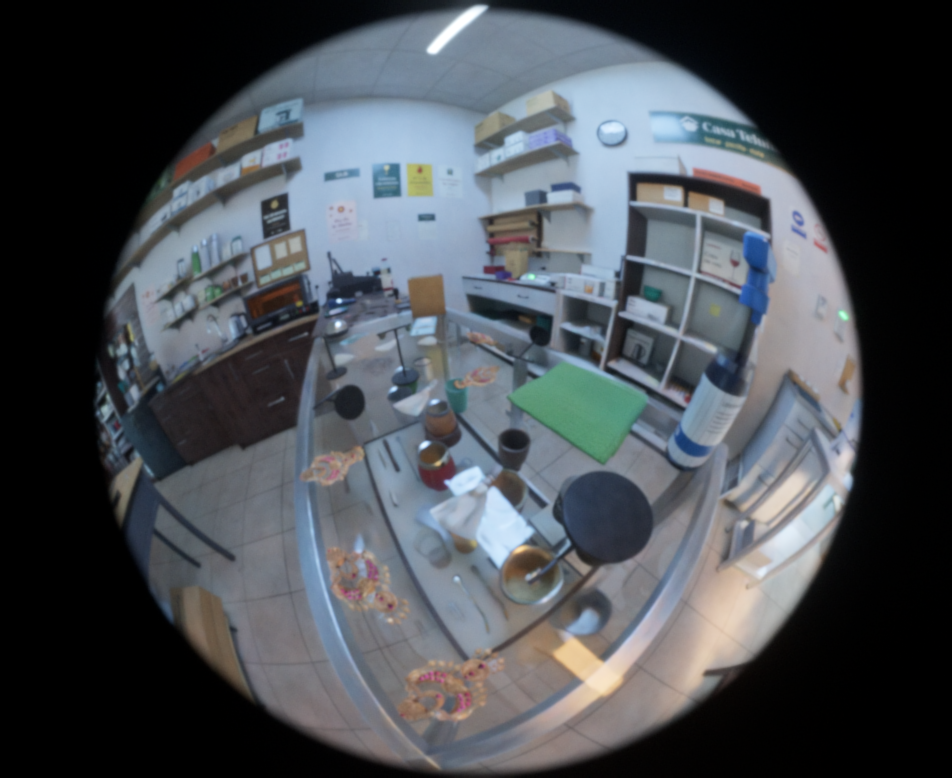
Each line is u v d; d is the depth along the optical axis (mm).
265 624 339
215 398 1005
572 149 1017
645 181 727
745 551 350
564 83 568
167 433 687
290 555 741
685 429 166
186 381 814
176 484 718
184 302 678
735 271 564
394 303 976
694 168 382
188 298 703
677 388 1140
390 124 1060
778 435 447
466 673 67
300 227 1268
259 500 973
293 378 1407
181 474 843
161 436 632
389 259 1941
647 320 1133
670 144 477
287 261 1351
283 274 1384
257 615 356
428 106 1057
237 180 485
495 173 1759
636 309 1183
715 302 854
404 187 1596
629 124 579
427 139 1353
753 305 83
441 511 177
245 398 1208
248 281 1184
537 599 224
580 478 101
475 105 1166
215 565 438
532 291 1705
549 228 1758
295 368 1421
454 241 2211
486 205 2148
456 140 1487
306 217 1250
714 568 500
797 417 319
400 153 1340
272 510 942
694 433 154
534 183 1600
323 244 1491
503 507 439
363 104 741
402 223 1809
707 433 142
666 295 1161
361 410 293
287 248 1290
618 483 96
